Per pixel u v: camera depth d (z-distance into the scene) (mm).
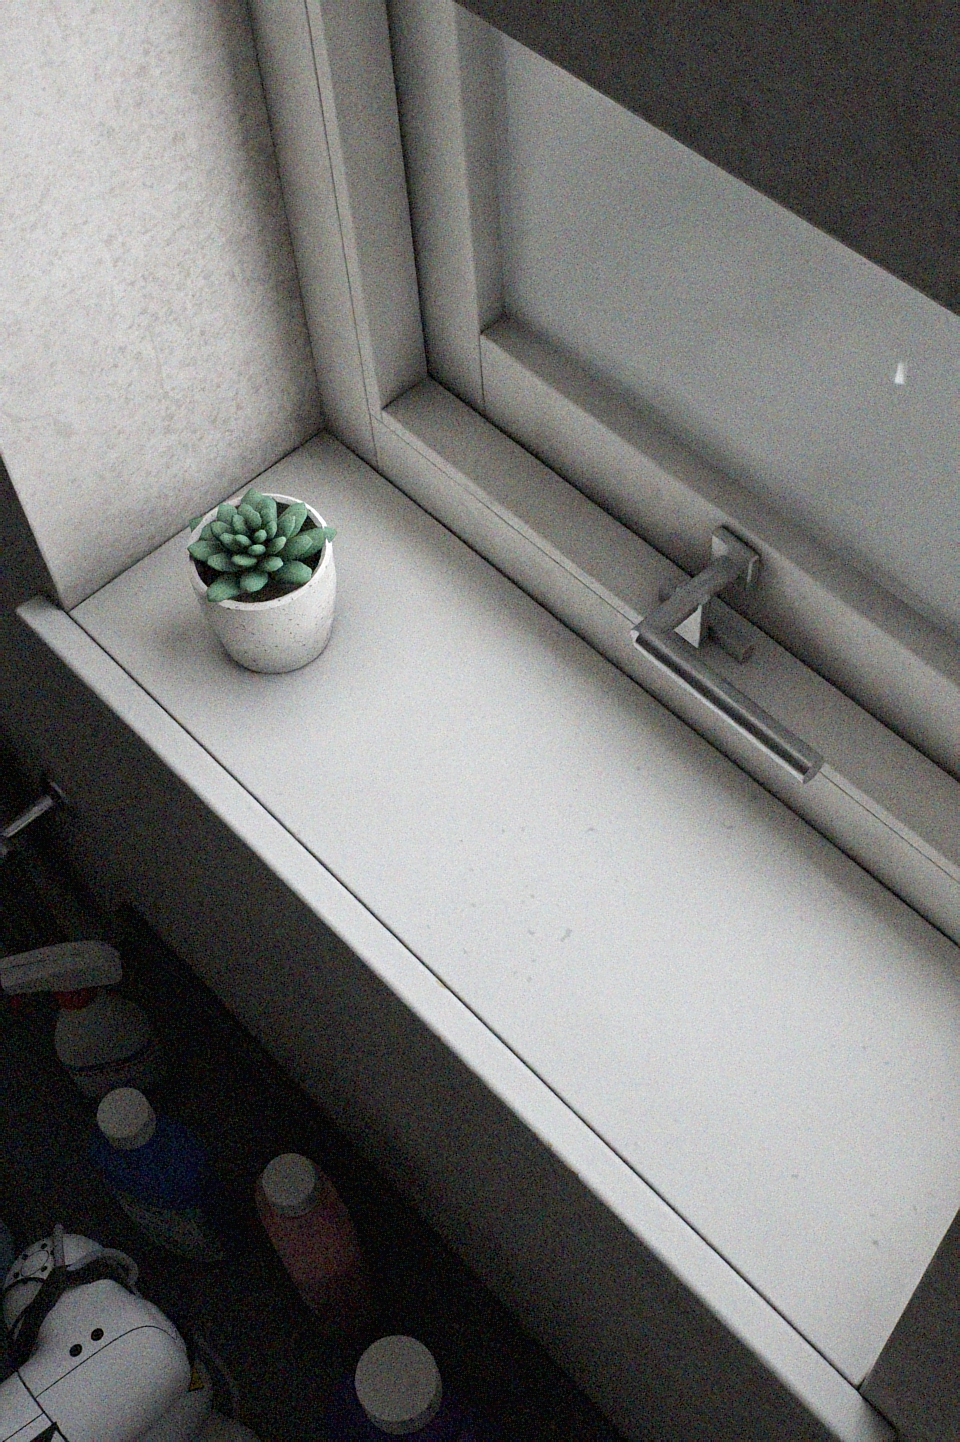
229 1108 1565
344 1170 1502
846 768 891
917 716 882
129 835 1384
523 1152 1012
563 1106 871
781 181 334
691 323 860
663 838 947
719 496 911
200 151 906
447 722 995
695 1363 1009
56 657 1044
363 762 984
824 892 924
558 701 998
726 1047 881
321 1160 1534
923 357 747
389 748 988
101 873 1641
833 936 910
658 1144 857
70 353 929
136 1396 1080
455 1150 1163
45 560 1016
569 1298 1177
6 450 940
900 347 754
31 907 1734
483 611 1035
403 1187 1423
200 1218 1379
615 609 969
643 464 934
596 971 908
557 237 903
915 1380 721
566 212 883
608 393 954
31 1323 1124
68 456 976
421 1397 1144
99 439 985
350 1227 1301
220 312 990
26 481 965
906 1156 846
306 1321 1461
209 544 974
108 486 1014
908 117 300
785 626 925
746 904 923
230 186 936
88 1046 1481
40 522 992
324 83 858
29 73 805
